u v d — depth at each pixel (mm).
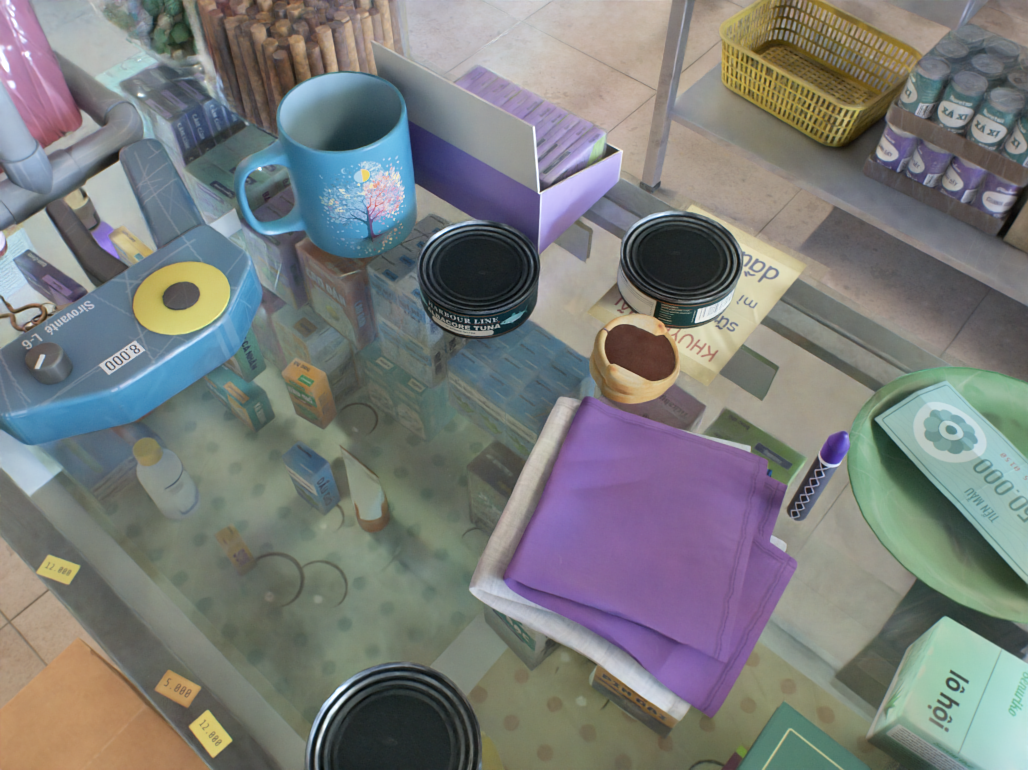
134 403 557
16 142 628
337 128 654
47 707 1132
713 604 493
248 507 1075
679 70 1763
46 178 660
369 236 636
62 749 1101
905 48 1781
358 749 431
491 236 628
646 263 615
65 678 1153
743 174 2052
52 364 530
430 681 449
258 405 1105
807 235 1941
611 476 537
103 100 711
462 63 2283
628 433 561
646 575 501
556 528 512
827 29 1882
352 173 586
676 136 2126
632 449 550
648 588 497
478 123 595
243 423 1144
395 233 648
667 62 1742
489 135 597
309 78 616
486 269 611
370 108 640
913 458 541
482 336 607
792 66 1922
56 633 1423
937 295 1845
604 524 519
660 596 494
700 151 2096
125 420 563
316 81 618
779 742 450
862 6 2441
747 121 1822
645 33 2363
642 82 2244
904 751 445
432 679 449
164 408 1156
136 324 568
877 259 1902
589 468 537
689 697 468
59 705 1133
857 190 1708
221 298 579
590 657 474
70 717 1124
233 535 967
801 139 1792
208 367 586
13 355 553
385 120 642
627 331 584
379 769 426
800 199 2006
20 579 1474
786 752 447
